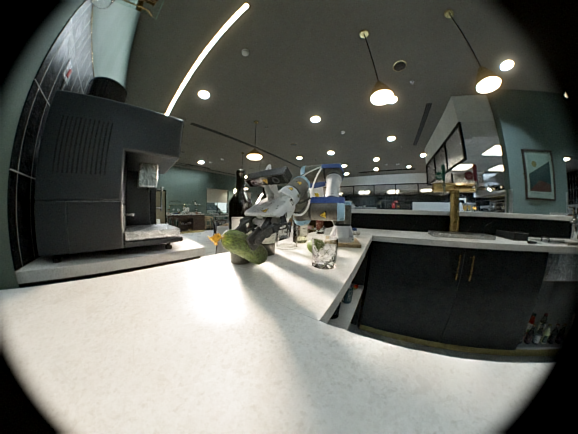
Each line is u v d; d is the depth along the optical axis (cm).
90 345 8.6
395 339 89.8
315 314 21.6
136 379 7.7
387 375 9.7
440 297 69.8
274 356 13.8
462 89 123.7
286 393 9.4
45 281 17.3
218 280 32.9
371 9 71.9
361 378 10.1
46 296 10.9
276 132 374.4
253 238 28.0
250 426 6.3
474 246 56.7
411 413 5.4
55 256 22.9
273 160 609.2
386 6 63.8
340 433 5.5
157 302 21.1
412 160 476.1
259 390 9.7
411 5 52.8
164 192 323.6
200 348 13.8
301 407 8.0
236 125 331.9
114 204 38.0
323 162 617.5
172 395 7.6
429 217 104.7
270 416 7.3
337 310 67.6
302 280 34.4
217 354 13.4
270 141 429.9
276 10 87.1
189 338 15.0
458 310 60.7
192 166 639.2
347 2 70.8
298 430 6.1
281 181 32.4
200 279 32.5
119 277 26.4
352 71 164.0
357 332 106.3
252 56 148.2
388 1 58.0
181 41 107.3
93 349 8.3
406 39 92.2
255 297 26.8
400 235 94.5
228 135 380.5
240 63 158.4
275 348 15.0
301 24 102.9
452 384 6.0
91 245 31.8
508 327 34.5
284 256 54.0
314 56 147.1
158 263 48.5
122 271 37.8
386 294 93.6
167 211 601.6
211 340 15.4
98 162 32.3
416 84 154.6
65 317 9.9
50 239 21.0
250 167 708.3
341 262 46.3
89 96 24.6
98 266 31.6
